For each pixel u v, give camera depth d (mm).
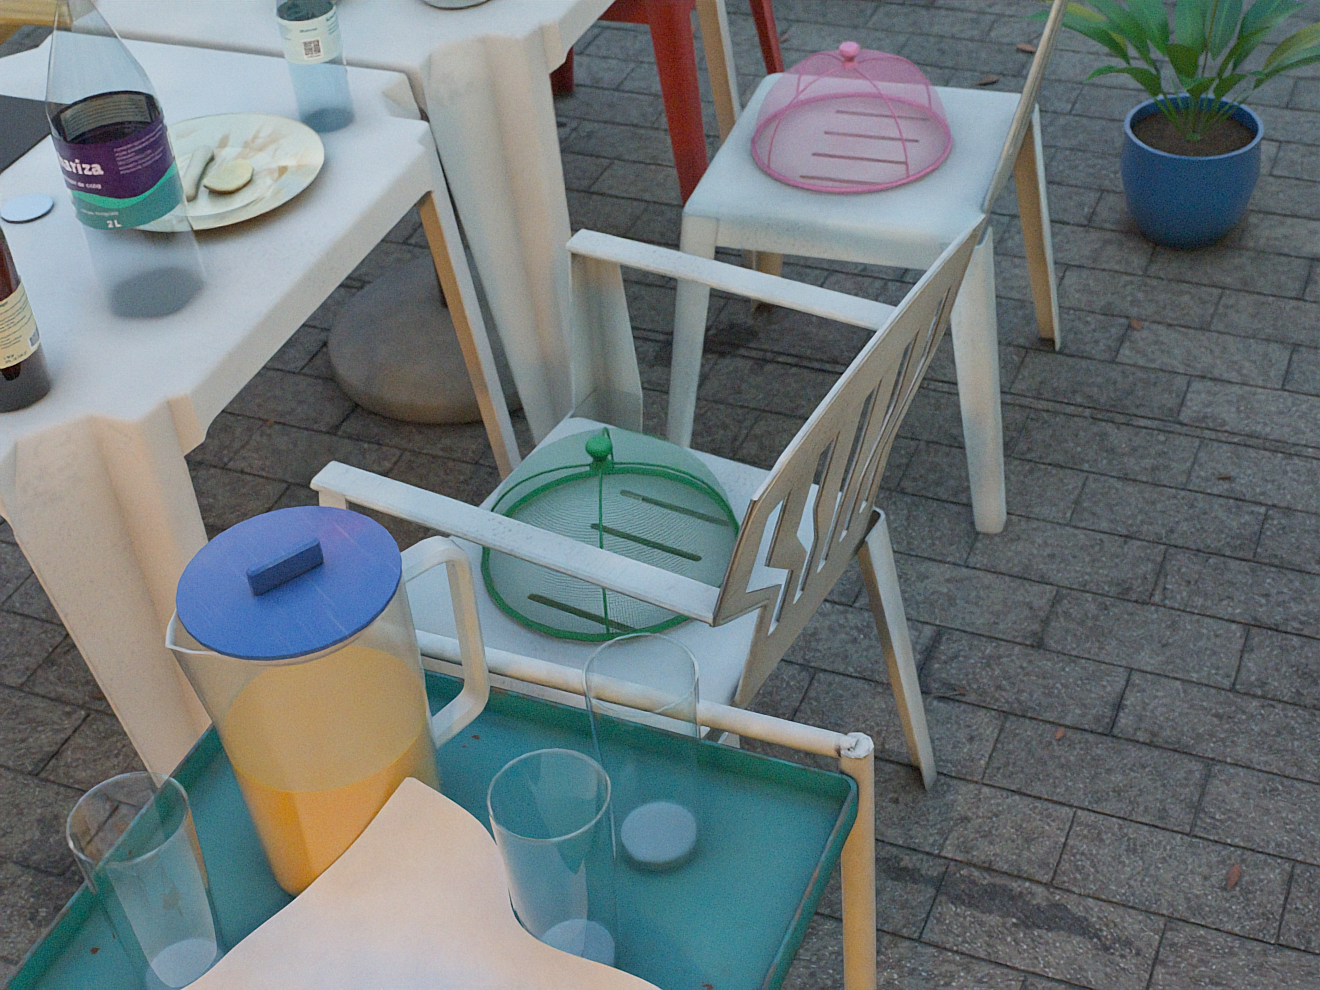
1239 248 3103
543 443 2121
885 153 2559
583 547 1652
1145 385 2837
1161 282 3042
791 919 1135
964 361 2480
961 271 1808
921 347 1782
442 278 2304
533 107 2346
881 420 1759
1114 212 3213
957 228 2397
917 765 2292
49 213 2050
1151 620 2455
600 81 3722
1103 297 3022
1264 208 3187
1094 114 3474
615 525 2006
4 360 1732
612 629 1859
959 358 2480
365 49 2296
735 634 1864
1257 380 2827
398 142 2110
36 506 1752
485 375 2336
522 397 2549
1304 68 3548
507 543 1662
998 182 2413
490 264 2434
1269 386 2814
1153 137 3072
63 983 1140
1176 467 2687
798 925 1106
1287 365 2852
